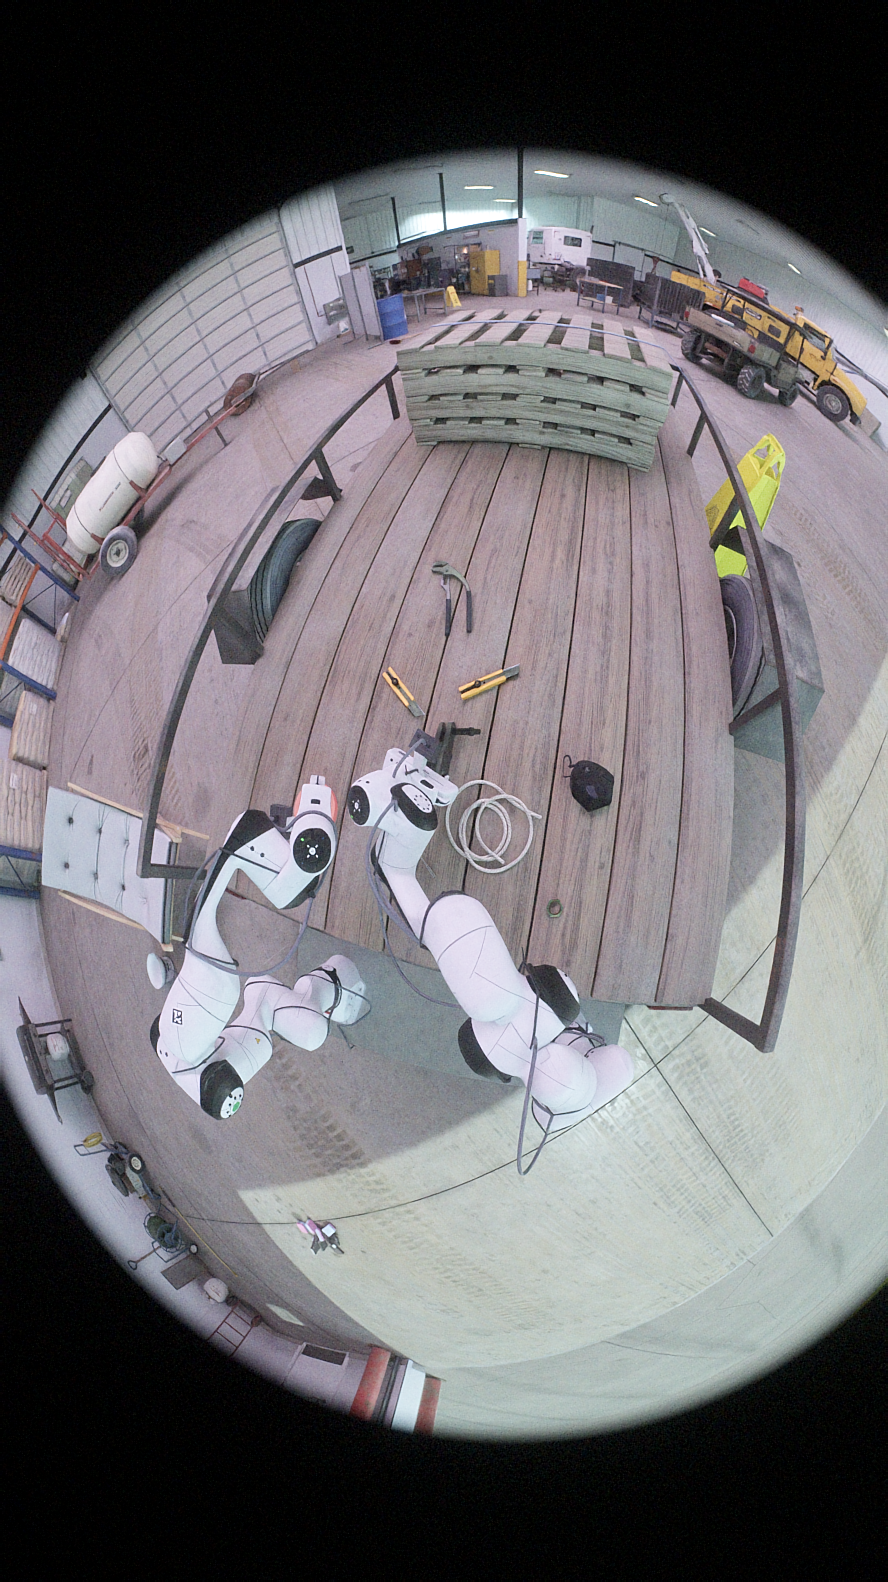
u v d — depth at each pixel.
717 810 0.908
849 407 2.512
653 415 0.894
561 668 0.984
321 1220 1.017
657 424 0.925
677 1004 0.846
